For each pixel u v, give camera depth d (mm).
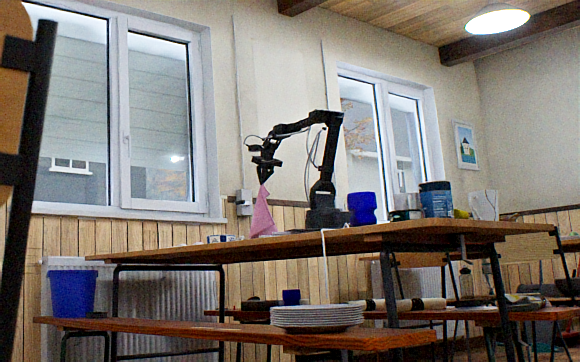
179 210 3690
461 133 5340
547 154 5074
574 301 2755
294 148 4195
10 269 493
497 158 5461
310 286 3998
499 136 5468
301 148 4230
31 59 501
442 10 4697
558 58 5076
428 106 5295
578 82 4913
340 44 4713
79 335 2656
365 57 4845
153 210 3613
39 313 3040
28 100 504
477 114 5592
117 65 3722
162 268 2991
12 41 491
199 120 3918
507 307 2033
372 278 4274
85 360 3002
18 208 496
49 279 3005
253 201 3894
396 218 1659
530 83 5269
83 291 2746
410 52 5208
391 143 4898
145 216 3438
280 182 4057
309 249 2174
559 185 4956
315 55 4526
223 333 1768
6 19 489
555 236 2808
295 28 4478
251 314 3033
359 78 4903
